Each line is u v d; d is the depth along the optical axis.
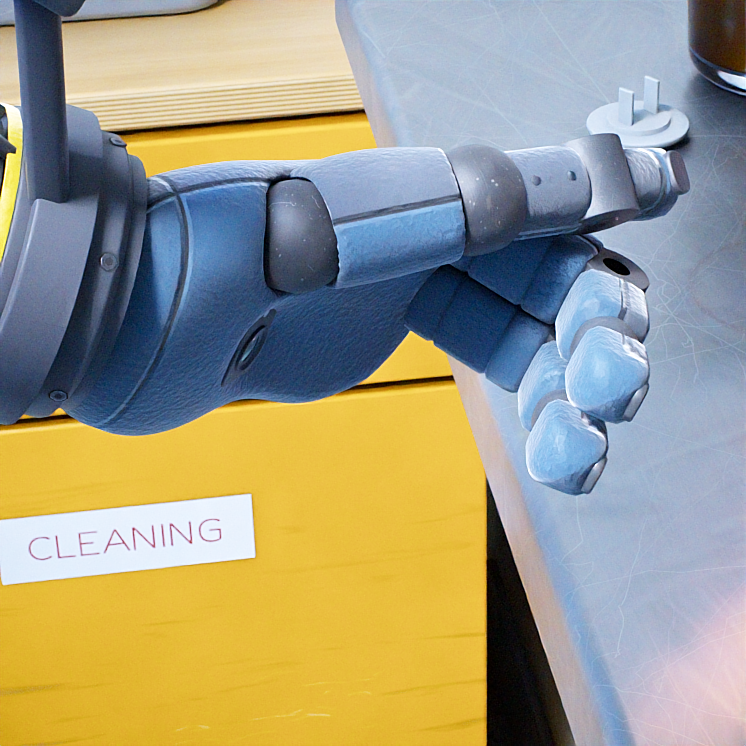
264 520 1.308
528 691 1.760
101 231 0.428
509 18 0.832
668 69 0.789
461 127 0.754
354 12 0.848
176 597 1.328
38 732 1.365
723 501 0.564
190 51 1.202
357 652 1.369
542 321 0.493
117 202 0.432
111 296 0.430
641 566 0.541
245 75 1.173
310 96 1.178
